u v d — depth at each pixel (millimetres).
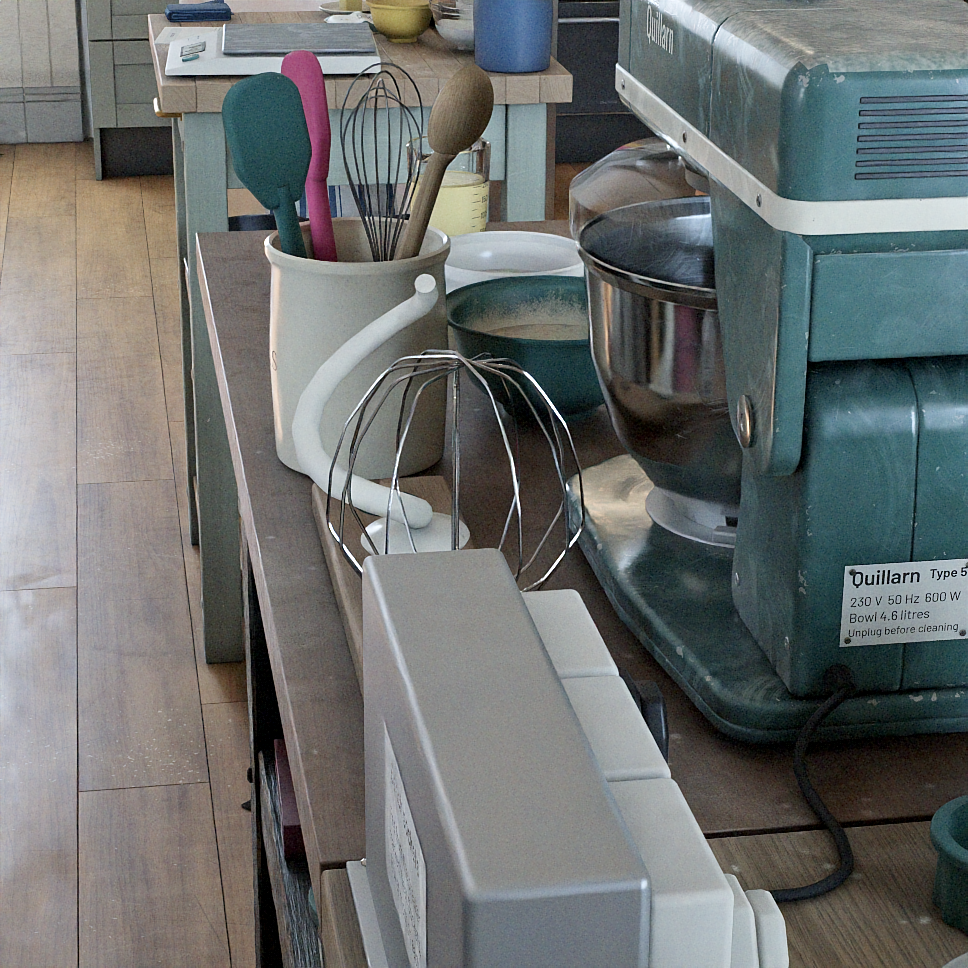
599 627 1324
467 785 802
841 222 1066
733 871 1067
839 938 1013
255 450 1600
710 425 1298
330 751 1176
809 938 1013
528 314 1737
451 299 1694
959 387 1129
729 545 1356
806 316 1085
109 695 3357
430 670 890
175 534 3948
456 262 1860
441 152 1446
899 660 1164
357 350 1299
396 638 918
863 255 1081
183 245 3712
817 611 1145
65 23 6770
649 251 1447
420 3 3463
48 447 4356
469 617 937
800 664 1156
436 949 814
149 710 3312
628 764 854
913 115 1056
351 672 1265
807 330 1088
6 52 6771
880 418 1119
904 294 1091
